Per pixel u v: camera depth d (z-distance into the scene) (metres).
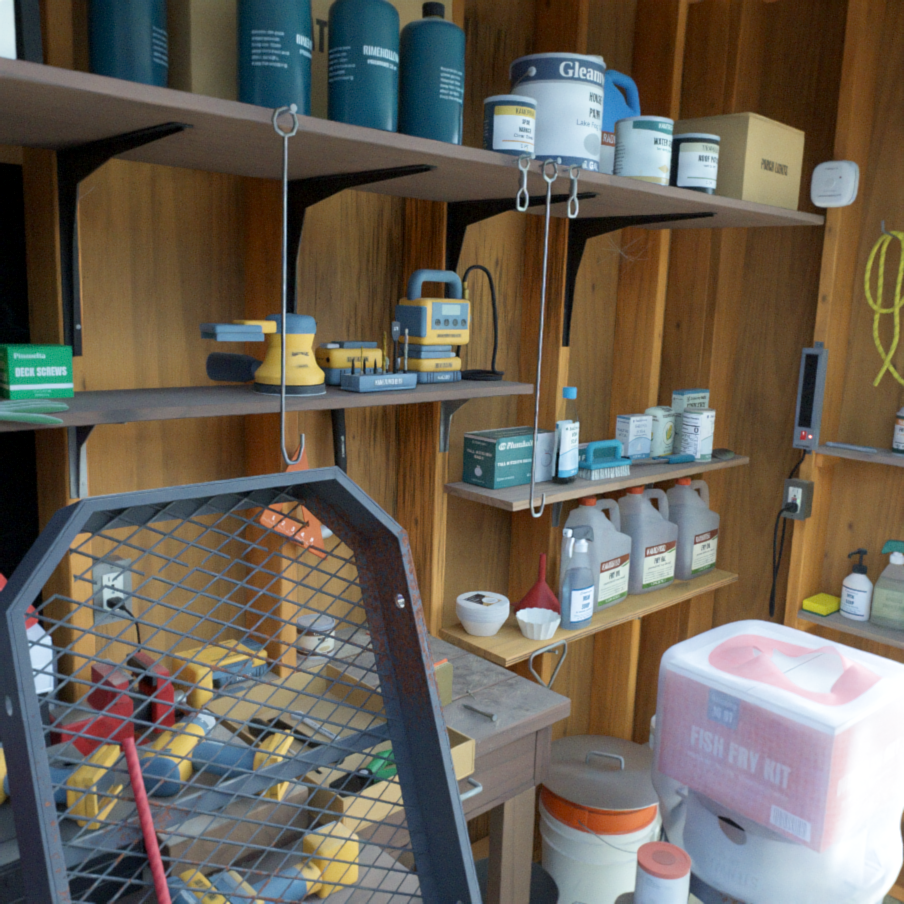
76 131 1.177
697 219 2.086
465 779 1.609
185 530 1.760
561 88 1.511
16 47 0.990
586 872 2.239
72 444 1.442
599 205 1.855
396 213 1.995
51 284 1.413
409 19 1.412
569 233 2.191
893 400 2.428
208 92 1.211
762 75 2.613
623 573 2.287
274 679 1.792
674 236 2.719
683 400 2.518
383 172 1.444
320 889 1.201
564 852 2.261
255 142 1.210
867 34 2.301
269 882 1.154
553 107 1.517
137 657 1.493
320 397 1.488
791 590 2.546
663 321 2.769
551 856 2.306
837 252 2.372
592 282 2.504
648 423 2.436
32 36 0.980
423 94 1.277
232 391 1.520
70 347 1.345
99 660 0.977
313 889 1.177
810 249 2.557
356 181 1.500
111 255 1.580
